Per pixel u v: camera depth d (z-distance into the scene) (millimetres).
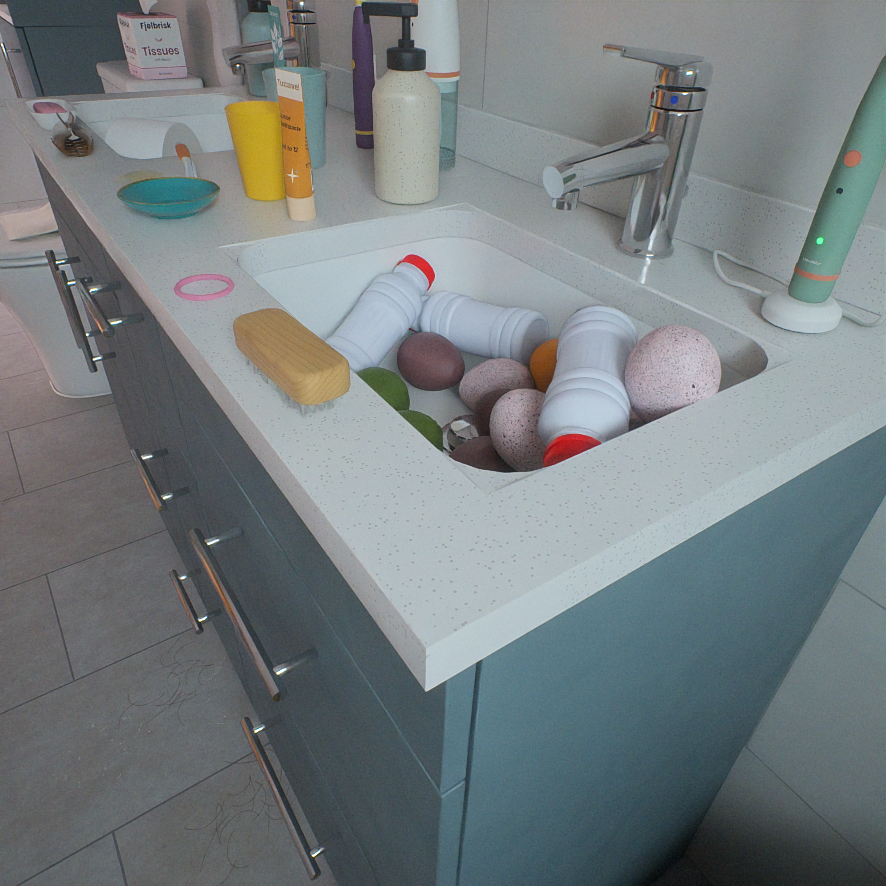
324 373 360
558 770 446
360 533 309
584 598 320
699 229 621
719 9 558
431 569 292
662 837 809
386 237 686
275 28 792
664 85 538
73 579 1375
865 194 439
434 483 340
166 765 1072
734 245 597
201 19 1545
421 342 652
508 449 479
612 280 580
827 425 393
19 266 1635
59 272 969
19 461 1677
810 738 724
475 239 720
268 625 666
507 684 329
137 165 797
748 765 817
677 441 376
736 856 893
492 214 692
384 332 648
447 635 264
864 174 431
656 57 496
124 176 759
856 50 487
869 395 422
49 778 1052
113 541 1464
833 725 693
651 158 542
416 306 672
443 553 300
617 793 571
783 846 813
